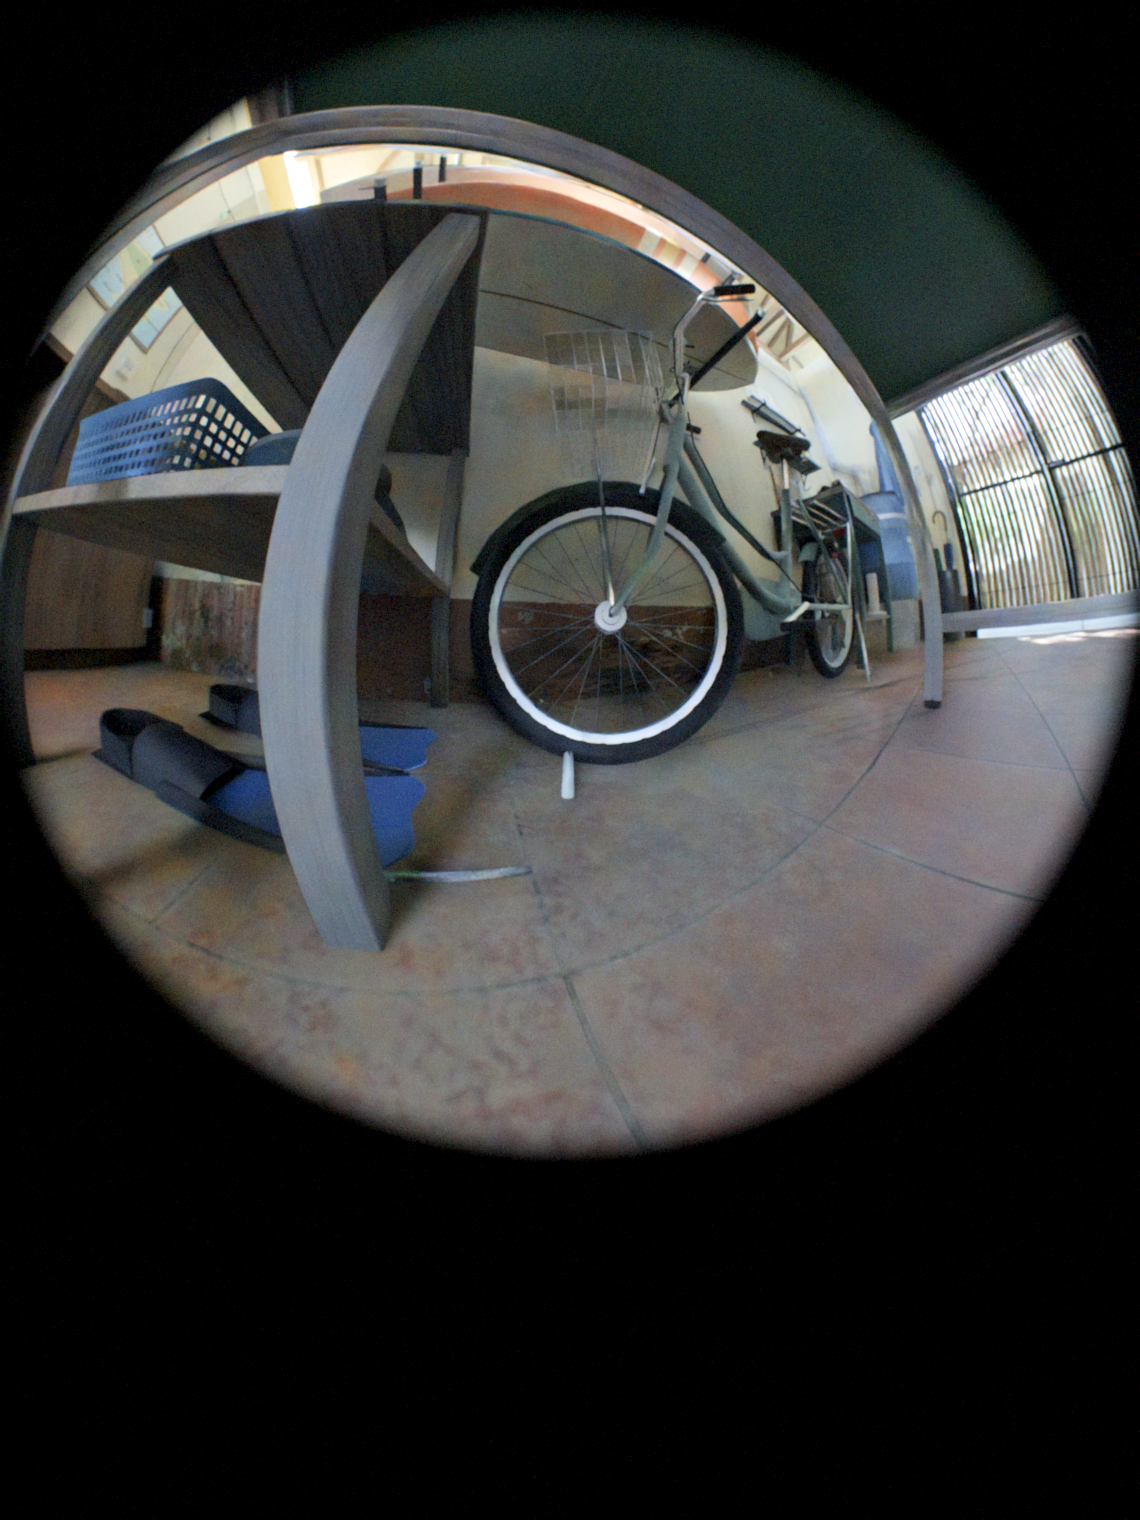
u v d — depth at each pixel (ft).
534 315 2.180
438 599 2.251
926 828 0.293
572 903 0.461
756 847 0.558
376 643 2.186
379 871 0.366
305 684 0.323
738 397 4.650
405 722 1.695
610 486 1.788
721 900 0.403
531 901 0.465
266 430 0.635
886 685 1.685
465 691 2.378
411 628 2.310
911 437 3.564
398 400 0.538
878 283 0.517
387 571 1.121
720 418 4.213
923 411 3.118
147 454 0.281
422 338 0.566
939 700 0.911
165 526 0.353
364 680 2.098
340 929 0.225
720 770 1.102
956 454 2.594
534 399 3.038
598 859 0.630
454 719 1.901
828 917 0.236
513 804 0.932
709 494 1.888
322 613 0.351
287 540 0.340
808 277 0.697
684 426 1.850
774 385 5.644
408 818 0.722
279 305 0.704
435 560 2.462
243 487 0.318
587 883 0.532
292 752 0.293
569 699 2.667
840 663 2.309
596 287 1.842
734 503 3.890
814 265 0.620
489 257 1.519
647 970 0.255
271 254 0.433
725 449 4.069
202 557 0.718
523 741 1.607
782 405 5.512
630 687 2.884
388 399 0.479
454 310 1.083
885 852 0.316
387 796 0.820
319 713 0.323
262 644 0.305
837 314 0.820
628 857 0.629
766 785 0.885
